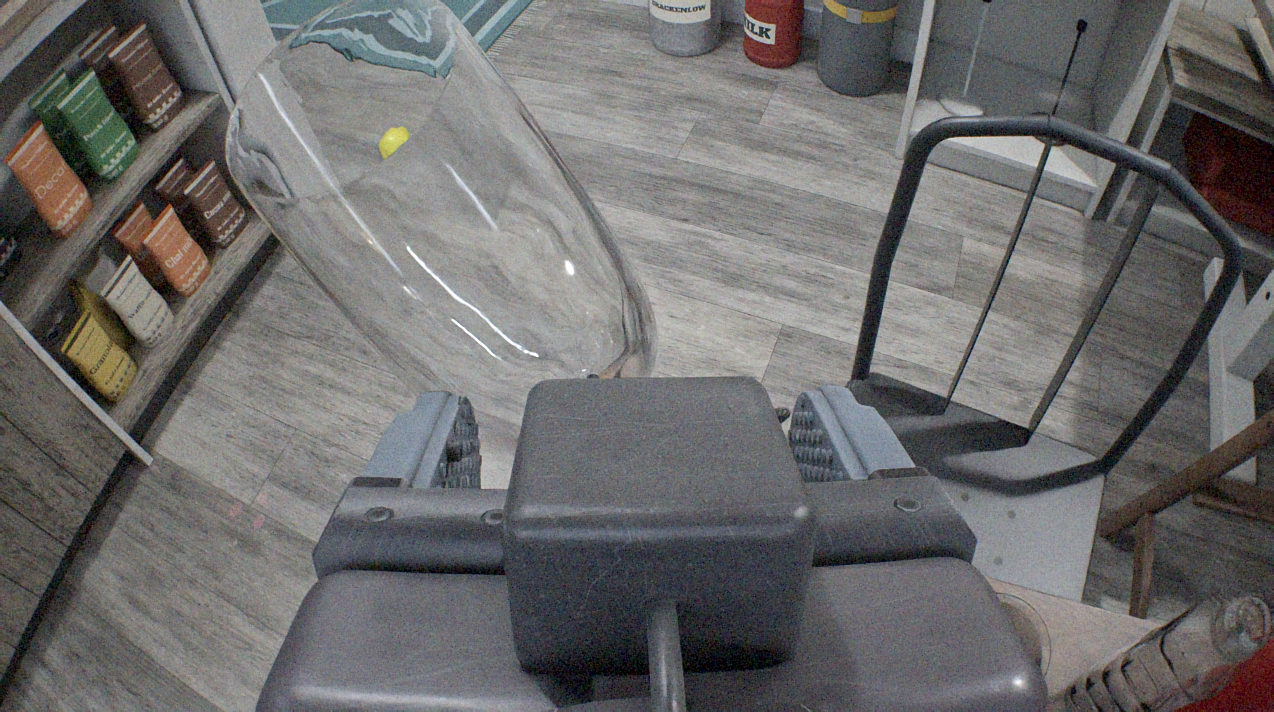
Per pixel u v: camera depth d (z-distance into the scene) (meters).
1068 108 1.735
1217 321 1.407
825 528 0.112
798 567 0.080
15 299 1.116
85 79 1.132
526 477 0.084
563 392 0.104
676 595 0.080
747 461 0.087
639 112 1.927
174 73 1.375
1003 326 1.509
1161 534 1.224
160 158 1.283
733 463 0.086
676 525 0.078
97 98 1.158
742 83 1.971
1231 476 1.201
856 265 1.617
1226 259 0.603
